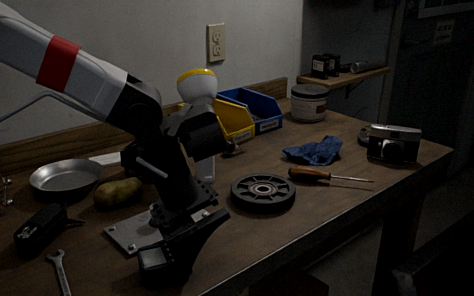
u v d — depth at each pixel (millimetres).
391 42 1912
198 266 713
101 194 846
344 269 2096
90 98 549
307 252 894
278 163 1064
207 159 940
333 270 2090
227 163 1063
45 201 898
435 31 2179
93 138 1113
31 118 1018
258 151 1128
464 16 2340
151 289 664
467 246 1343
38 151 1031
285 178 941
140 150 604
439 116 2545
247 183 939
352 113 1917
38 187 914
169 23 1177
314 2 1527
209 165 948
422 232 2377
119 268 708
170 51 1207
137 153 1028
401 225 1260
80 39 1034
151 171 615
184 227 627
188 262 660
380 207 1053
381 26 1848
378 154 1081
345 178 957
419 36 2091
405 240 1263
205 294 660
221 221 640
